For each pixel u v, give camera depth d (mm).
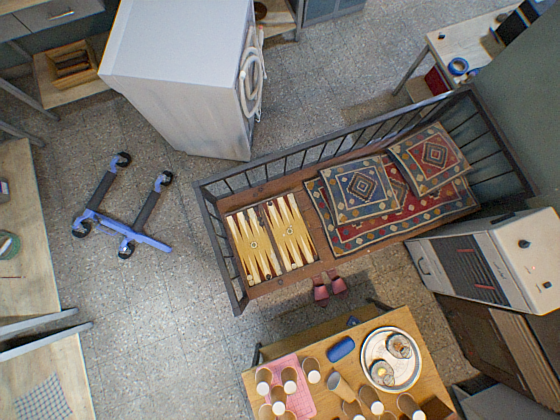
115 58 1115
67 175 1926
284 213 1388
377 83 2070
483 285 1179
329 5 2053
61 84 1847
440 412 1090
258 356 1457
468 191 1404
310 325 1695
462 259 1258
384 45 2145
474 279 1236
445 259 1389
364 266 1772
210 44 1124
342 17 2208
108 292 1748
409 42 2150
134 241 1819
